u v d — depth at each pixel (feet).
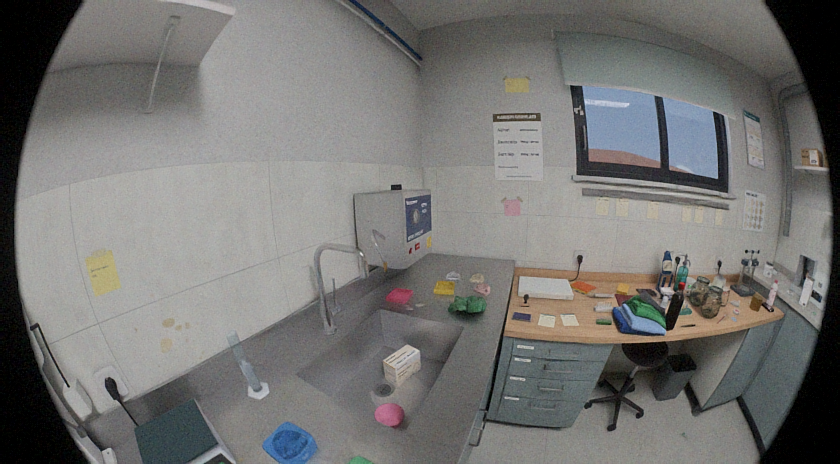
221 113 1.384
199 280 1.334
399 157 4.277
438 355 2.838
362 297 3.392
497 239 4.844
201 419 0.692
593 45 2.948
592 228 3.963
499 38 3.884
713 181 2.482
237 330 1.632
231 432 0.902
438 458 1.030
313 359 1.983
